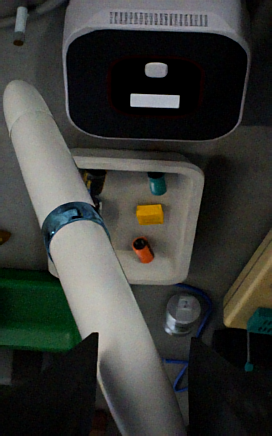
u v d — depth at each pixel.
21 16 0.595
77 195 0.308
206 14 0.565
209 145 0.721
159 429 0.237
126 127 0.642
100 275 0.278
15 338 0.965
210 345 1.000
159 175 0.731
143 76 0.599
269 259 0.793
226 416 0.209
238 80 0.599
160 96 0.614
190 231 0.777
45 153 0.325
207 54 0.580
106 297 0.271
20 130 0.341
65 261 0.288
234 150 0.725
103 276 0.278
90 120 0.637
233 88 0.605
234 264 0.863
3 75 0.664
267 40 0.626
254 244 0.834
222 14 0.566
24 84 0.363
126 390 0.247
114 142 0.722
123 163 0.705
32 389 0.210
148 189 0.766
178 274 0.834
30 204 0.795
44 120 0.342
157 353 0.260
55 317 0.954
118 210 0.793
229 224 0.809
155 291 0.908
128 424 0.242
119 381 0.250
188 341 0.993
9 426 0.189
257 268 0.818
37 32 0.627
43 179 0.316
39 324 0.966
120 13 0.567
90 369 0.229
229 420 0.206
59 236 0.295
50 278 0.873
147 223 0.788
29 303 0.931
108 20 0.564
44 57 0.647
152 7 0.566
